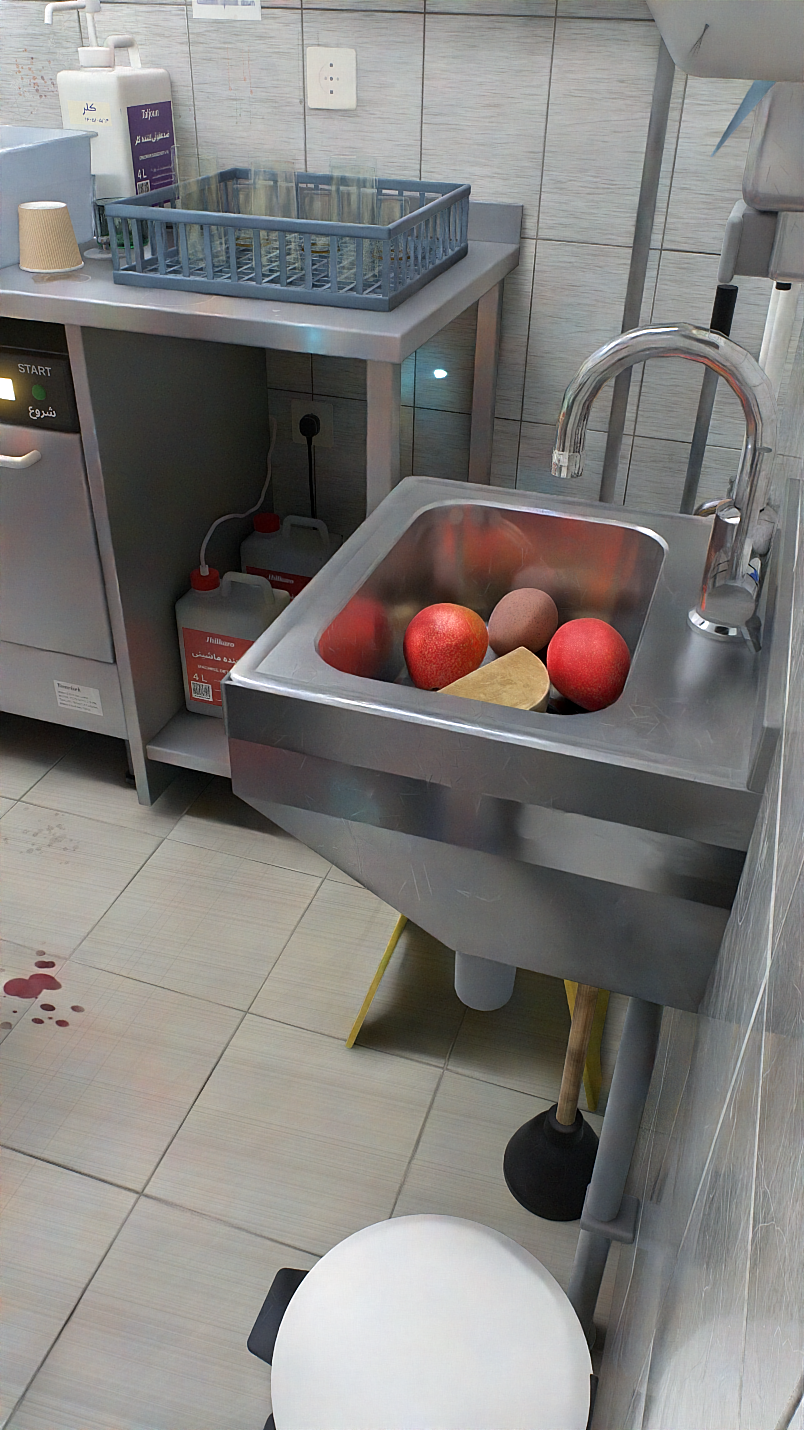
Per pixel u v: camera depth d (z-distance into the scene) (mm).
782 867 460
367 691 705
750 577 702
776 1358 263
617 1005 1578
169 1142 1375
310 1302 845
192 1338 1176
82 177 1616
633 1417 623
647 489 1899
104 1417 1109
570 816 683
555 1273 1245
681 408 1804
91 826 1887
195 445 1780
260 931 1686
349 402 1991
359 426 2011
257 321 1311
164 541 1745
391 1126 1401
